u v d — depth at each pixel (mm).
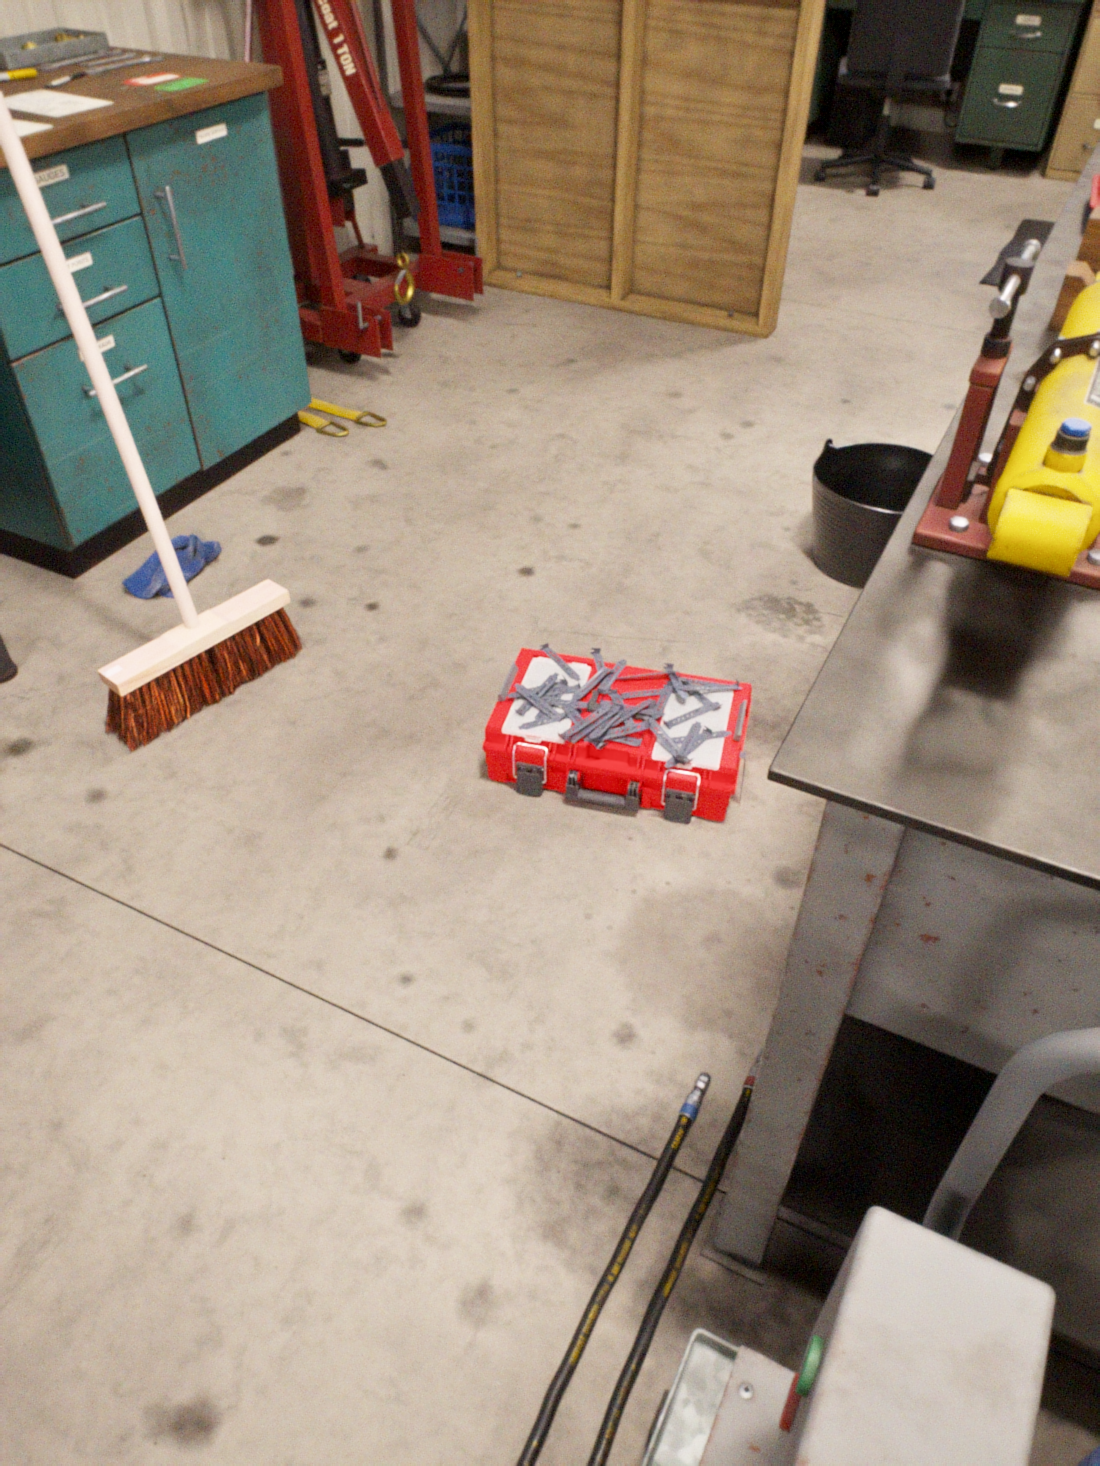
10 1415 1208
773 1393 812
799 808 1931
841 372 3368
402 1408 1215
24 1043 1563
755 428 3071
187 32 2992
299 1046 1562
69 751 2034
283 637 2218
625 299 3730
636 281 3746
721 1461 779
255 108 2449
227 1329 1276
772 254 3391
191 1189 1403
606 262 3755
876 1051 1333
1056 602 915
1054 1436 1198
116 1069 1533
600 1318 1287
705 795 1857
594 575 2496
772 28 3098
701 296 3670
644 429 3063
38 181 2024
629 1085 1518
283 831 1882
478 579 2481
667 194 3518
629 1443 1190
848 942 887
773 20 3084
